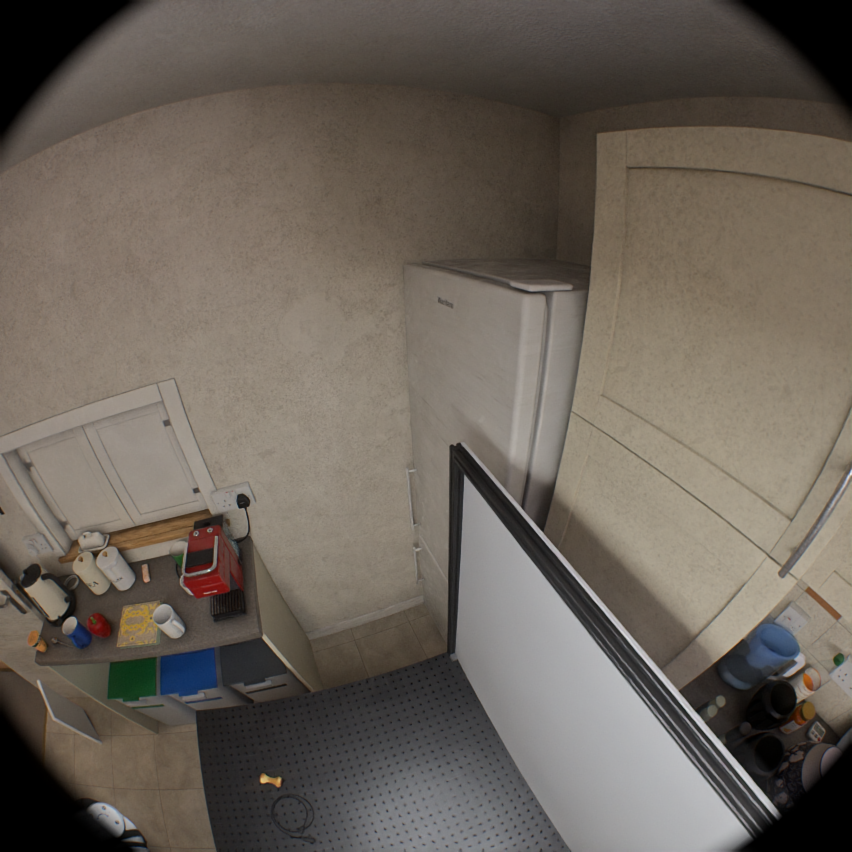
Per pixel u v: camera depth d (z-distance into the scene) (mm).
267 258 864
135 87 359
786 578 287
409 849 451
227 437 1049
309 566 1464
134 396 831
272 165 739
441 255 1080
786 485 296
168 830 572
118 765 760
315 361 1073
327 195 847
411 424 1284
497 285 627
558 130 992
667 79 480
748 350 321
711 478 399
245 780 562
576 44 441
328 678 1517
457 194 996
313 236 890
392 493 1466
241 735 683
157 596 943
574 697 376
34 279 523
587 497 670
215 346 909
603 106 772
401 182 911
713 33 237
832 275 194
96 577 867
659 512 505
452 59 580
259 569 1215
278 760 640
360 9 344
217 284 832
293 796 552
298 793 563
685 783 179
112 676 902
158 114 509
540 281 584
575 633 361
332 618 1713
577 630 357
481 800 575
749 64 271
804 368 255
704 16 204
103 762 728
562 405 708
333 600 1642
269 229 827
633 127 739
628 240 440
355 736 739
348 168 830
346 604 1700
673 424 455
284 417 1112
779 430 299
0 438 596
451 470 596
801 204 196
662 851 171
